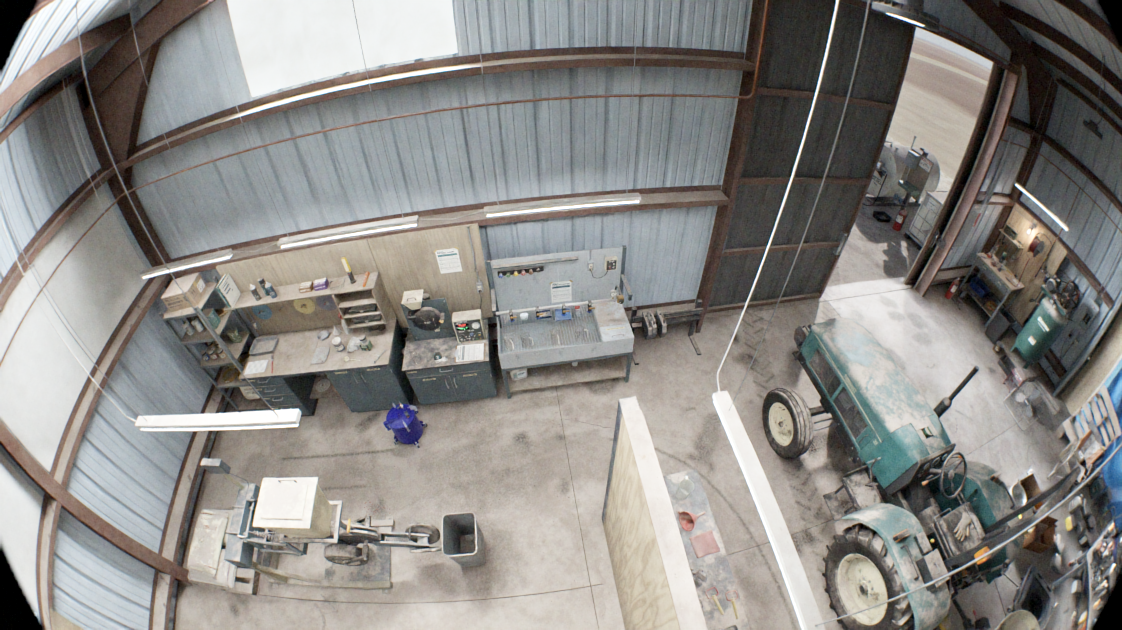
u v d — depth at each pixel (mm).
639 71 3159
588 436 4257
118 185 2631
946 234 5018
